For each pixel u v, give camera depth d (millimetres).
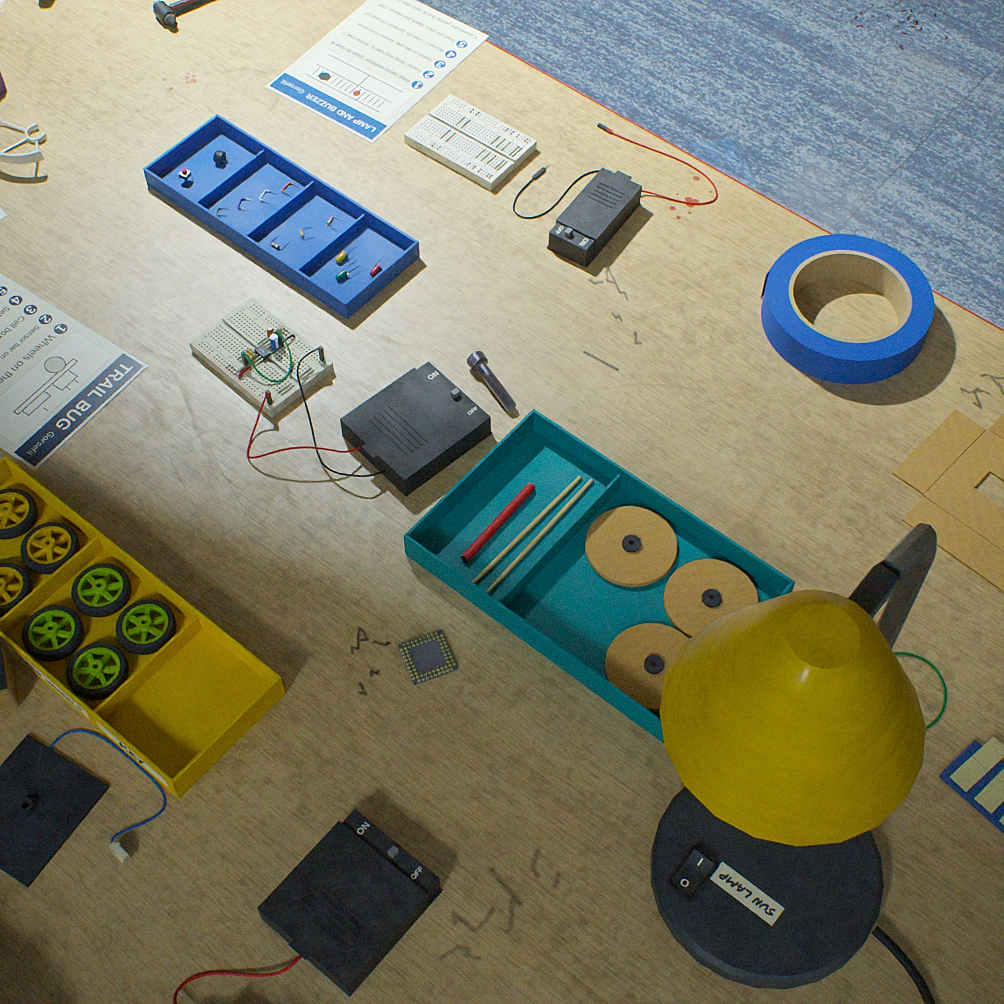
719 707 513
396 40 1187
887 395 998
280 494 952
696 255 1065
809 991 784
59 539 922
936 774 850
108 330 1025
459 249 1067
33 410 987
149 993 782
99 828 831
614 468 942
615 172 1110
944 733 864
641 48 2170
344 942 778
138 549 930
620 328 1028
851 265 1042
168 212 1086
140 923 802
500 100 1151
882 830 832
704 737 521
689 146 2061
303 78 1163
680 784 846
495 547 928
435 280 1051
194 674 879
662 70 2144
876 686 491
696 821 818
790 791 507
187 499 950
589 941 798
